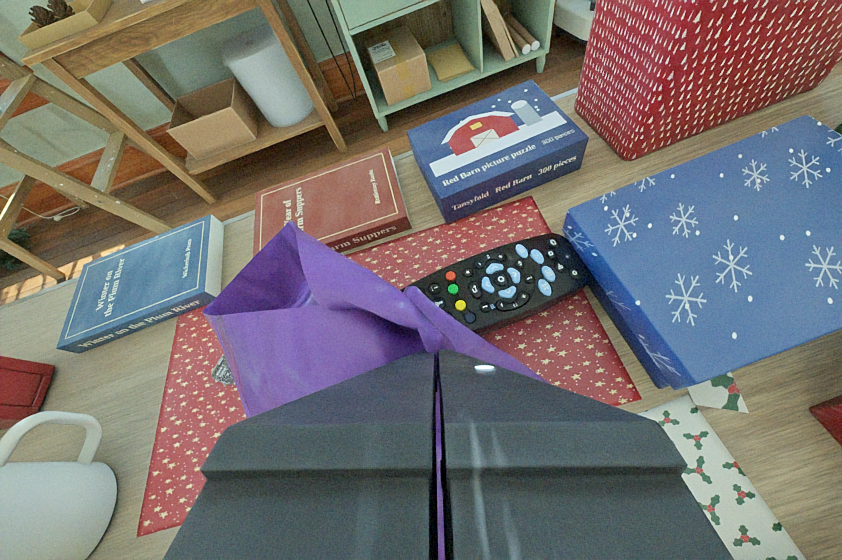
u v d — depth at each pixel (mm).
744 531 185
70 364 347
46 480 231
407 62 1376
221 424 280
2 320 403
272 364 141
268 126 1512
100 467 271
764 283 195
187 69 1511
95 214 1775
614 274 217
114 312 339
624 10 258
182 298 329
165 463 273
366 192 347
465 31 1489
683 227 222
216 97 1519
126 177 1825
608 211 240
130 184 1846
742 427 207
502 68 1483
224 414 283
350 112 1737
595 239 231
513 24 1566
